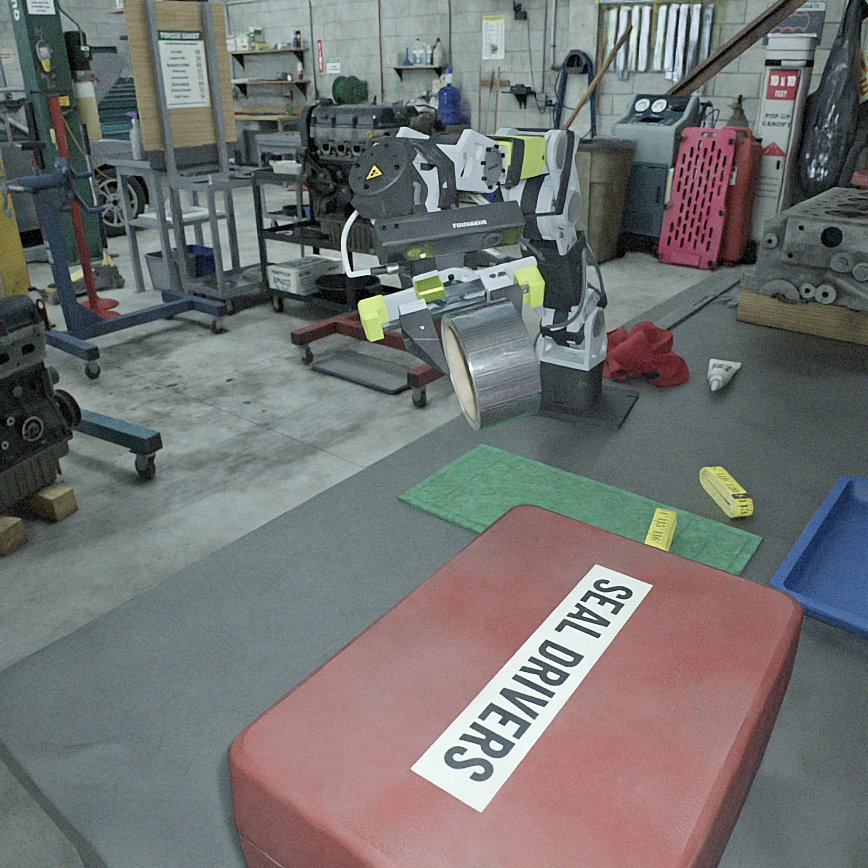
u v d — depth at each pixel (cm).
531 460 92.1
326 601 68.4
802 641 62.7
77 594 210.5
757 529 78.4
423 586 47.1
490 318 54.2
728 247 556.3
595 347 102.1
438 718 37.3
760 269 129.3
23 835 141.2
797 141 537.3
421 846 30.9
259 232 436.8
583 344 101.2
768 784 49.8
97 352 357.2
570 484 86.7
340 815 32.3
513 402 54.6
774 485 86.7
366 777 34.1
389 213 63.6
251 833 36.5
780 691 43.1
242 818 36.6
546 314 100.7
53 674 59.8
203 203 871.1
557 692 38.8
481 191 69.0
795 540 76.4
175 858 45.3
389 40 862.8
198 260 505.0
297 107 989.5
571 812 32.3
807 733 53.7
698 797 32.9
